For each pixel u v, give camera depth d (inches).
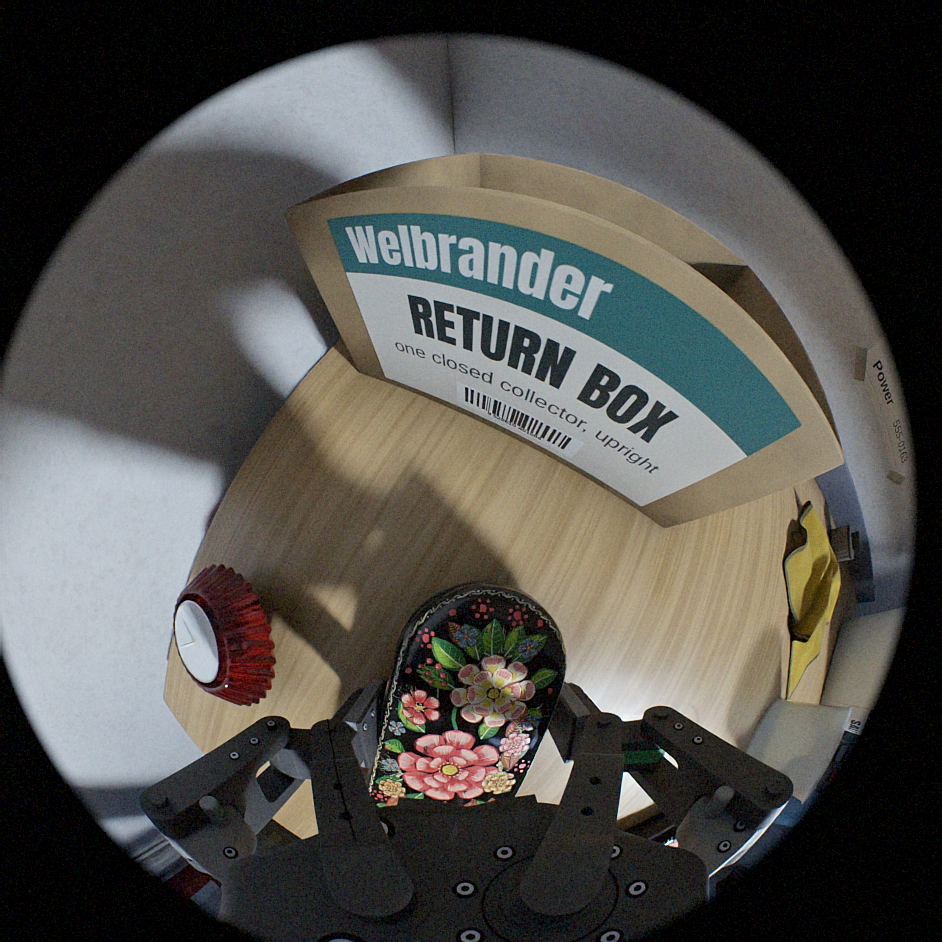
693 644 3.81
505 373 3.47
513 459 4.96
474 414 4.99
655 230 2.78
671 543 4.39
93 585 2.33
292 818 3.04
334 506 4.94
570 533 4.59
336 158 2.35
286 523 4.92
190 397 4.13
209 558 4.84
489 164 3.05
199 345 3.62
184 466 4.81
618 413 2.89
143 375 2.62
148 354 2.49
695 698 3.43
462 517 4.76
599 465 4.14
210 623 2.93
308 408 5.54
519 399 3.85
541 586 4.41
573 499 4.73
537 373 3.14
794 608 3.18
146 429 3.28
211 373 4.37
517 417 4.31
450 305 2.74
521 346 2.85
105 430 2.16
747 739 2.44
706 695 3.39
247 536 4.90
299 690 4.11
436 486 4.92
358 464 5.11
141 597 4.14
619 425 3.06
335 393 5.57
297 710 3.99
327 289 3.20
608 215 3.20
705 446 2.25
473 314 2.73
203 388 4.37
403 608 4.45
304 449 5.28
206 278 2.68
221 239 2.26
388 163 3.38
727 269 2.18
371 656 4.27
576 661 4.04
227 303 3.60
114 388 2.03
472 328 2.96
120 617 3.28
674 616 4.03
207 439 5.22
